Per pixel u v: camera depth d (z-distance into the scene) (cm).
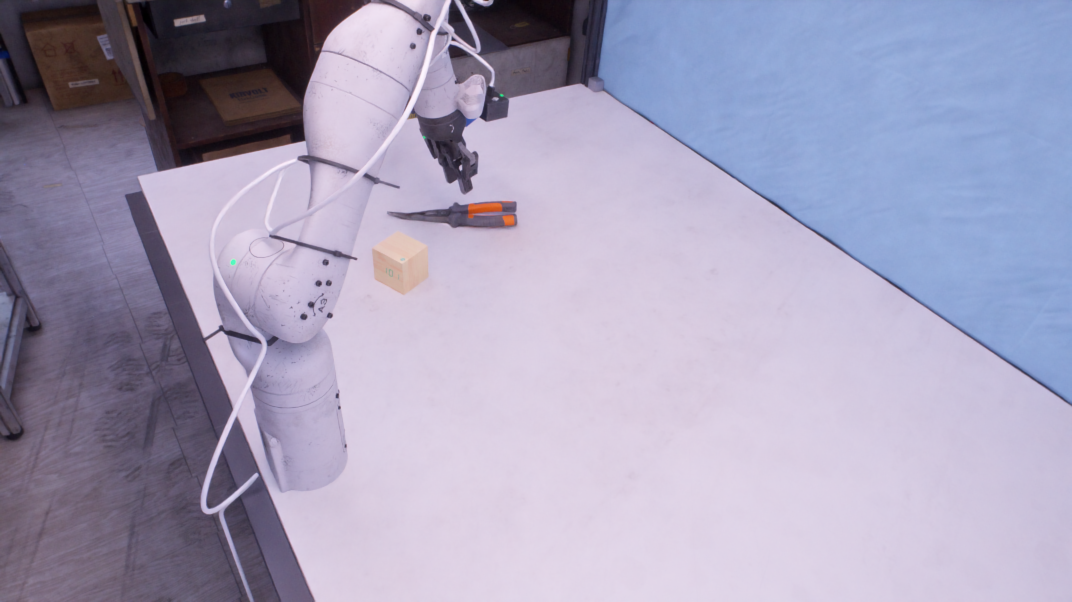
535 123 164.2
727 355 110.9
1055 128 98.6
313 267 68.4
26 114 327.5
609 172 150.0
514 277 121.8
